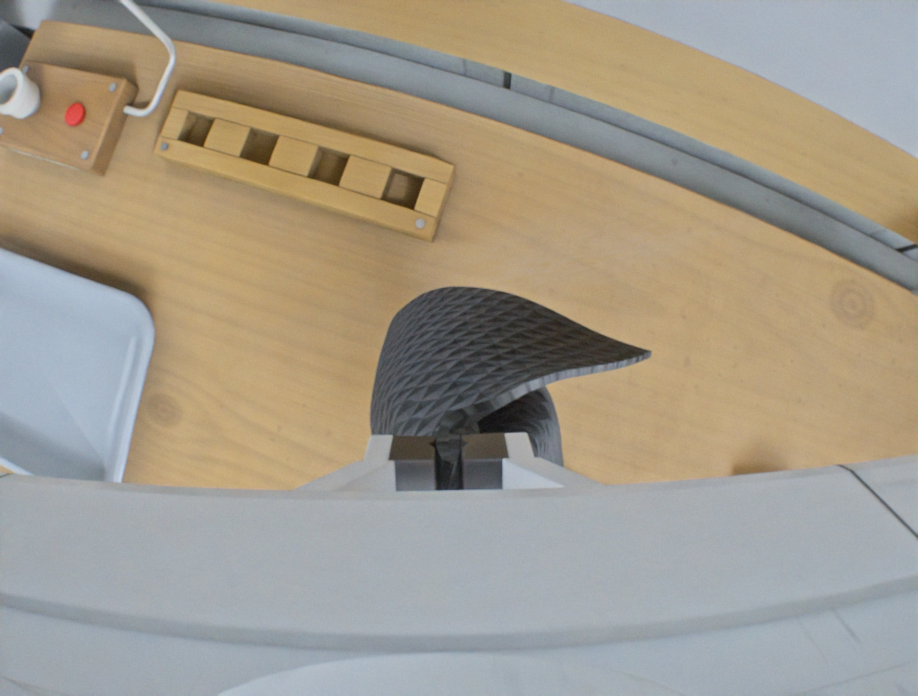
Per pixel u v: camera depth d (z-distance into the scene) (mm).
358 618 71
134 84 565
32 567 76
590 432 534
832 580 70
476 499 99
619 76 371
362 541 88
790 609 68
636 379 533
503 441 146
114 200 562
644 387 532
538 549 85
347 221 549
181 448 552
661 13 111
